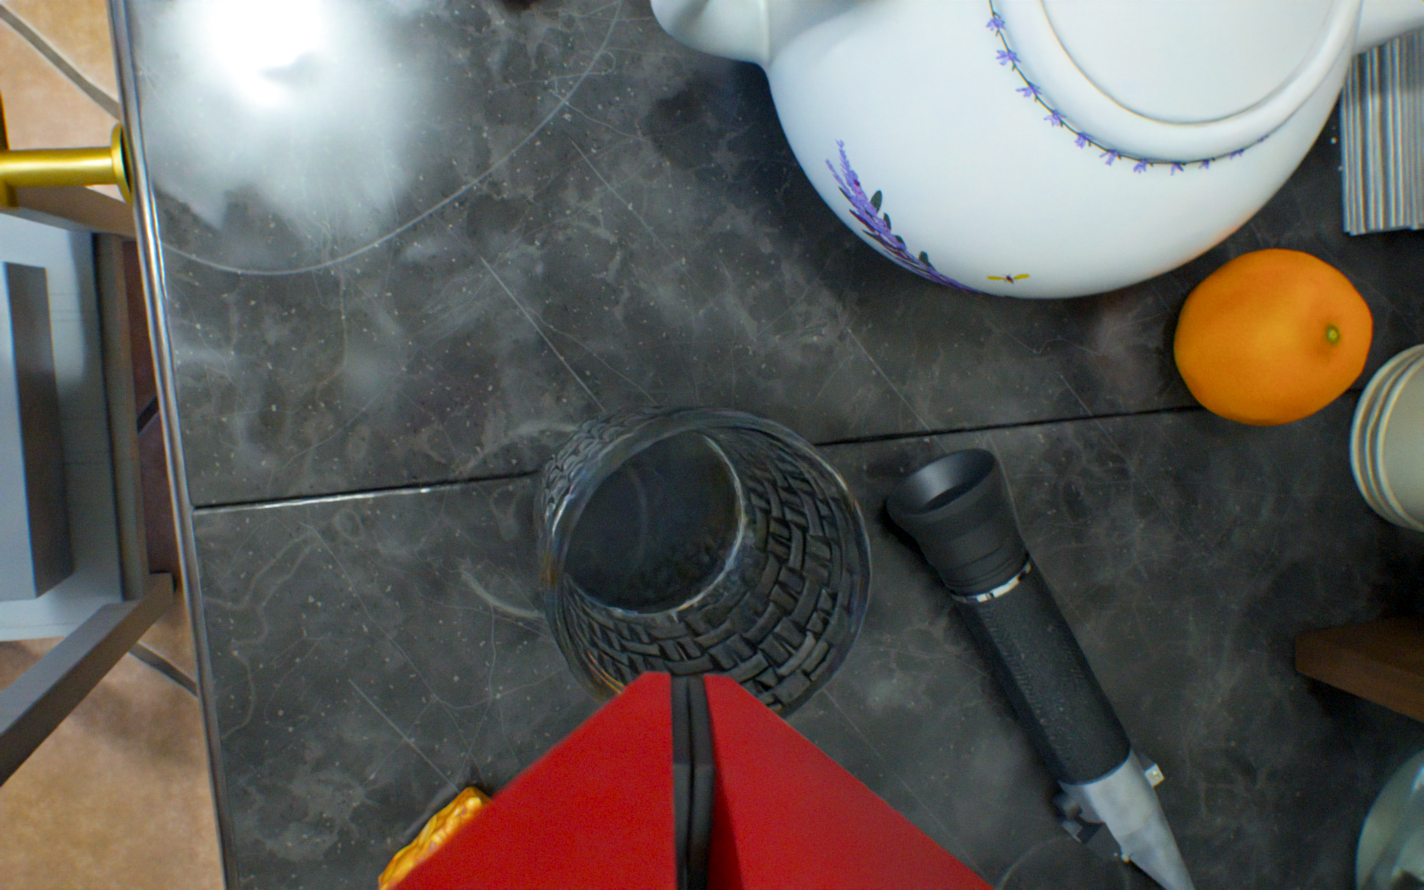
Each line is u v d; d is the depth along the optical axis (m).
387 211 0.325
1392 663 0.381
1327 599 0.423
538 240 0.336
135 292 1.172
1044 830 0.404
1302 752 0.428
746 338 0.355
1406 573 0.430
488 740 0.350
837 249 0.359
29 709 0.773
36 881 1.216
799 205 0.354
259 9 0.310
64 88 1.134
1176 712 0.412
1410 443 0.393
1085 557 0.395
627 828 0.077
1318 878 0.437
